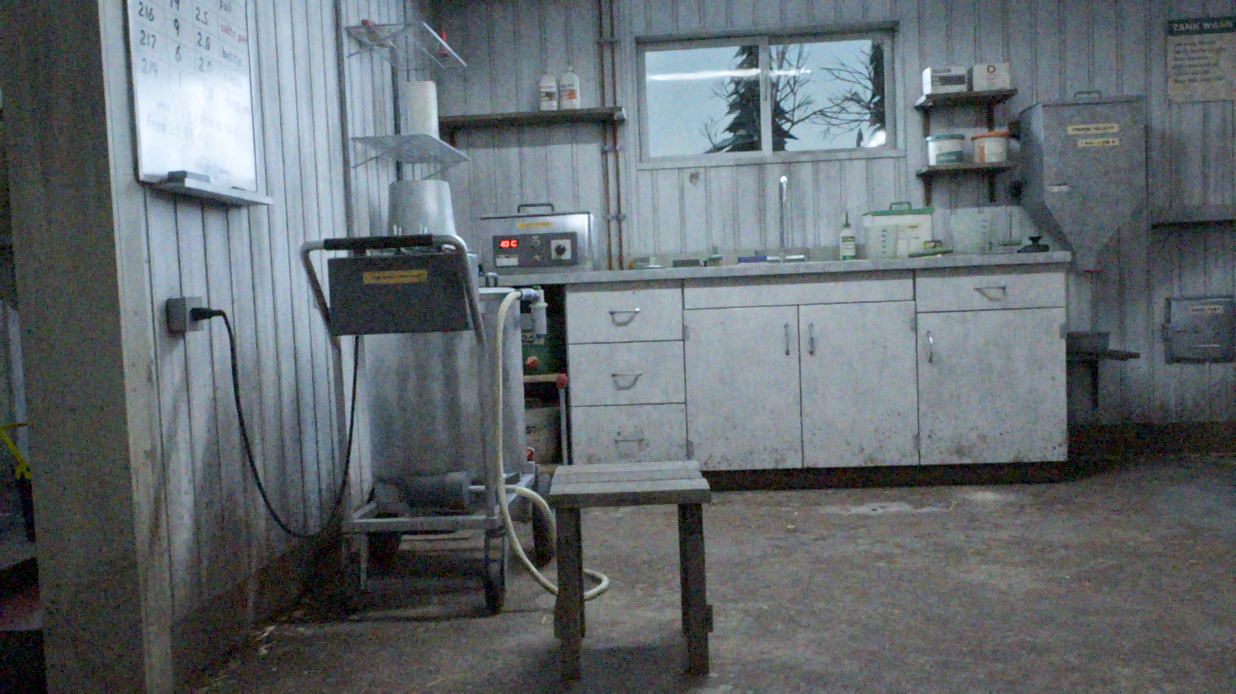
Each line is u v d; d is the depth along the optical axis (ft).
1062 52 14.075
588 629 7.768
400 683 6.819
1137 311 14.230
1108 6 14.004
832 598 8.290
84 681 6.496
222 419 7.712
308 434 9.408
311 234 9.668
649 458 12.807
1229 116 13.971
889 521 10.908
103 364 6.352
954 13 14.170
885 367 12.504
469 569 9.657
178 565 6.983
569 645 6.749
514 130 14.758
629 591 8.722
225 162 7.797
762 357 12.615
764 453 12.689
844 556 9.567
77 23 6.226
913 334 12.452
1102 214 13.225
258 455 8.320
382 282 7.932
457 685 6.741
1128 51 14.021
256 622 8.175
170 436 6.940
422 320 7.927
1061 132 13.127
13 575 8.591
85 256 6.317
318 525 9.573
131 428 6.401
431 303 7.913
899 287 12.433
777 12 14.359
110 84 6.302
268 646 7.681
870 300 12.470
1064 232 13.351
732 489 12.993
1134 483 12.366
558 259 12.834
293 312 9.132
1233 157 13.993
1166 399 14.275
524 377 12.947
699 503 6.675
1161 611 7.637
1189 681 6.308
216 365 7.616
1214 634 7.107
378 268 7.929
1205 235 14.084
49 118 6.279
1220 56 13.904
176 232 7.119
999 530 10.317
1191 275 14.143
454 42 14.746
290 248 9.110
